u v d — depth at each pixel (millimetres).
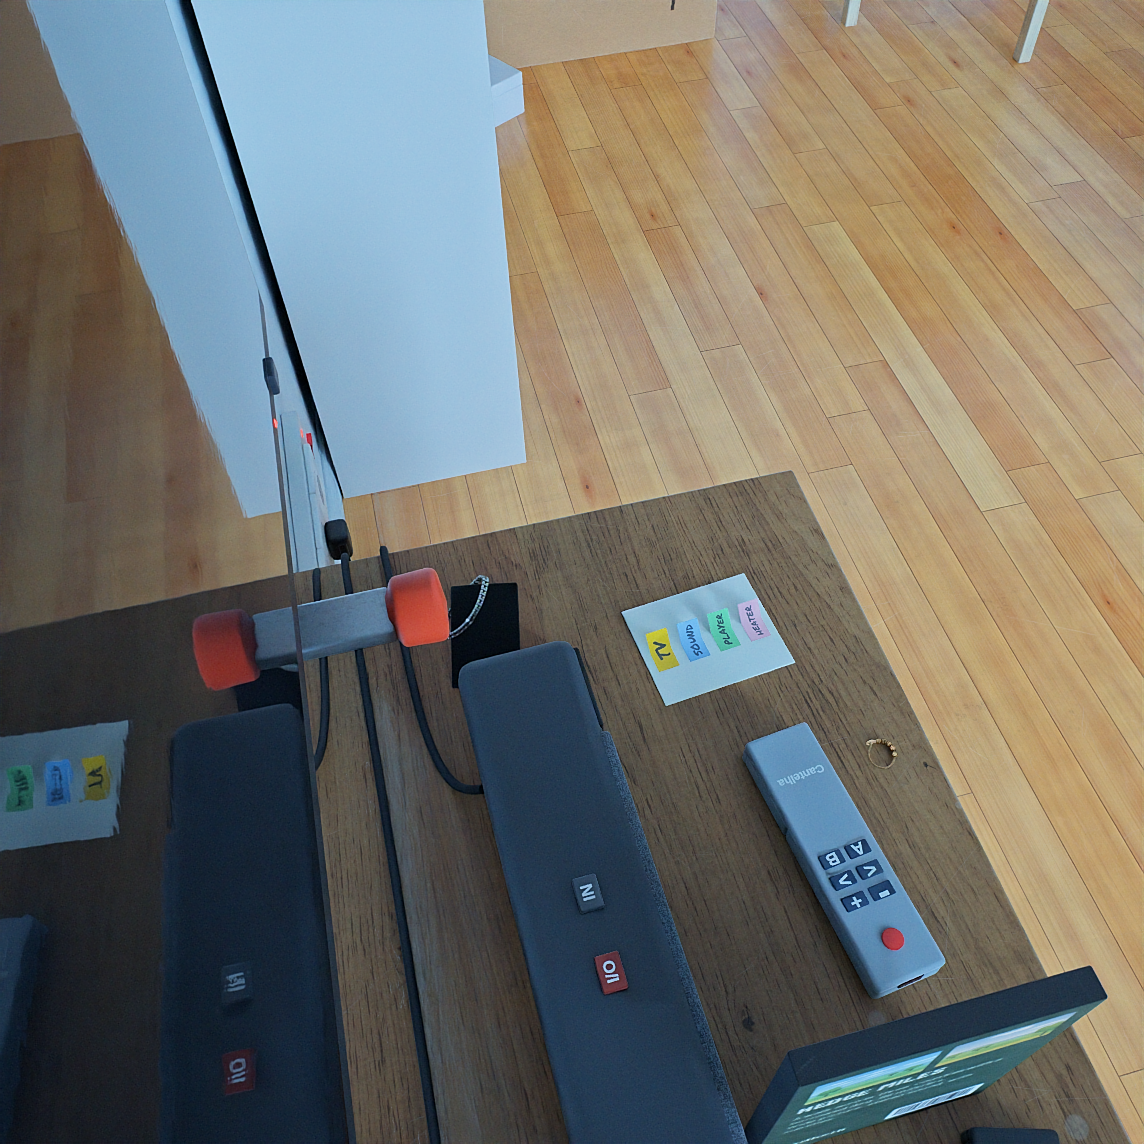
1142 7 2781
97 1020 133
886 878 638
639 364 2001
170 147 330
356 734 729
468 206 1434
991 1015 431
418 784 705
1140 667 1580
